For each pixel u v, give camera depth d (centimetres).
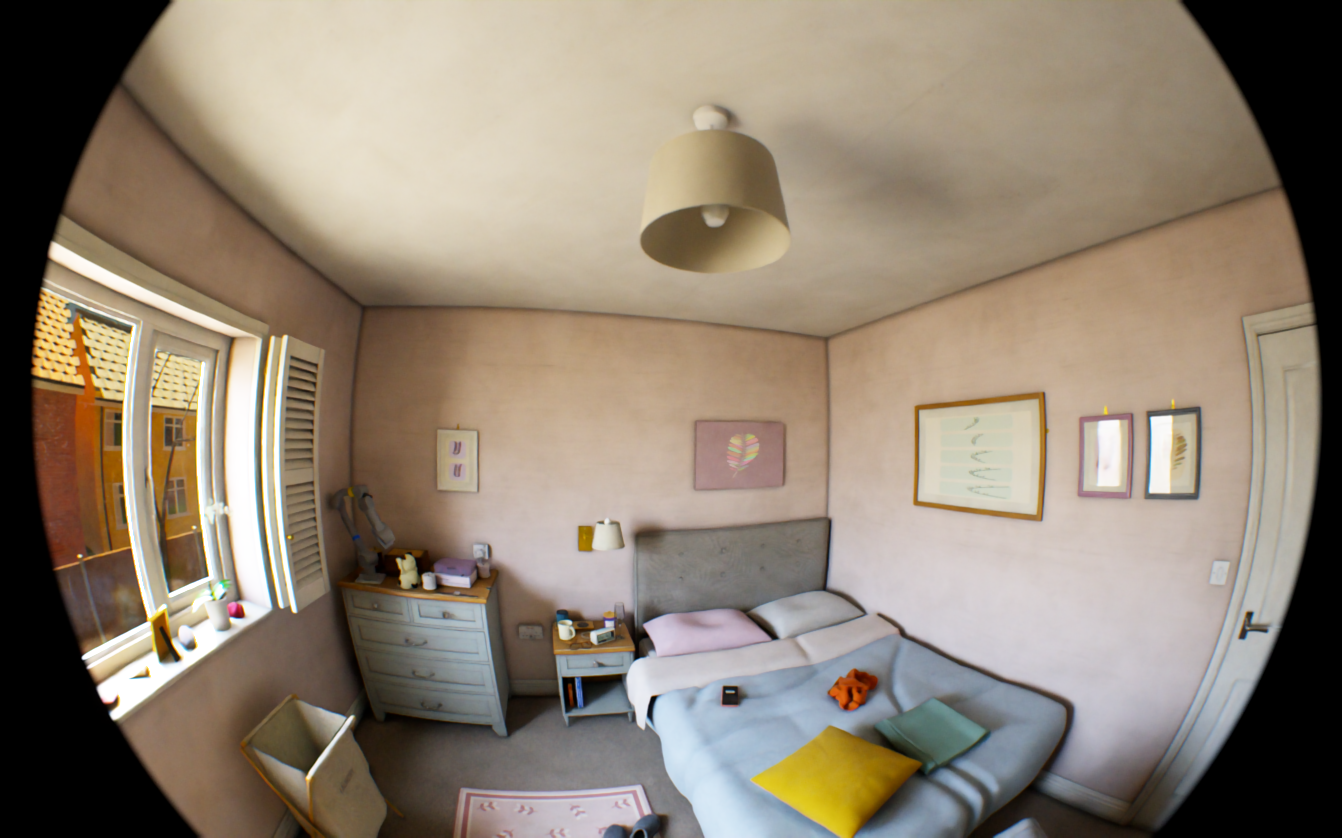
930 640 167.1
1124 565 74.6
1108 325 90.9
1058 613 99.5
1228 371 35.6
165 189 29.6
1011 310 140.0
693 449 250.1
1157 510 64.8
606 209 122.7
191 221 46.2
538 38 52.0
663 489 242.6
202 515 71.8
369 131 65.3
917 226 117.6
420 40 44.3
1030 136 57.8
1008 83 45.6
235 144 43.8
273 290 102.9
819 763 82.5
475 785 112.8
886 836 52.1
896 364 218.3
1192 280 47.9
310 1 21.6
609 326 240.6
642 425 242.0
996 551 140.7
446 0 36.9
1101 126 40.6
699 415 252.9
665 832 101.5
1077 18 19.1
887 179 94.8
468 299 203.4
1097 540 90.1
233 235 69.9
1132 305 78.3
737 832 67.9
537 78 63.2
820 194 108.5
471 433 210.8
